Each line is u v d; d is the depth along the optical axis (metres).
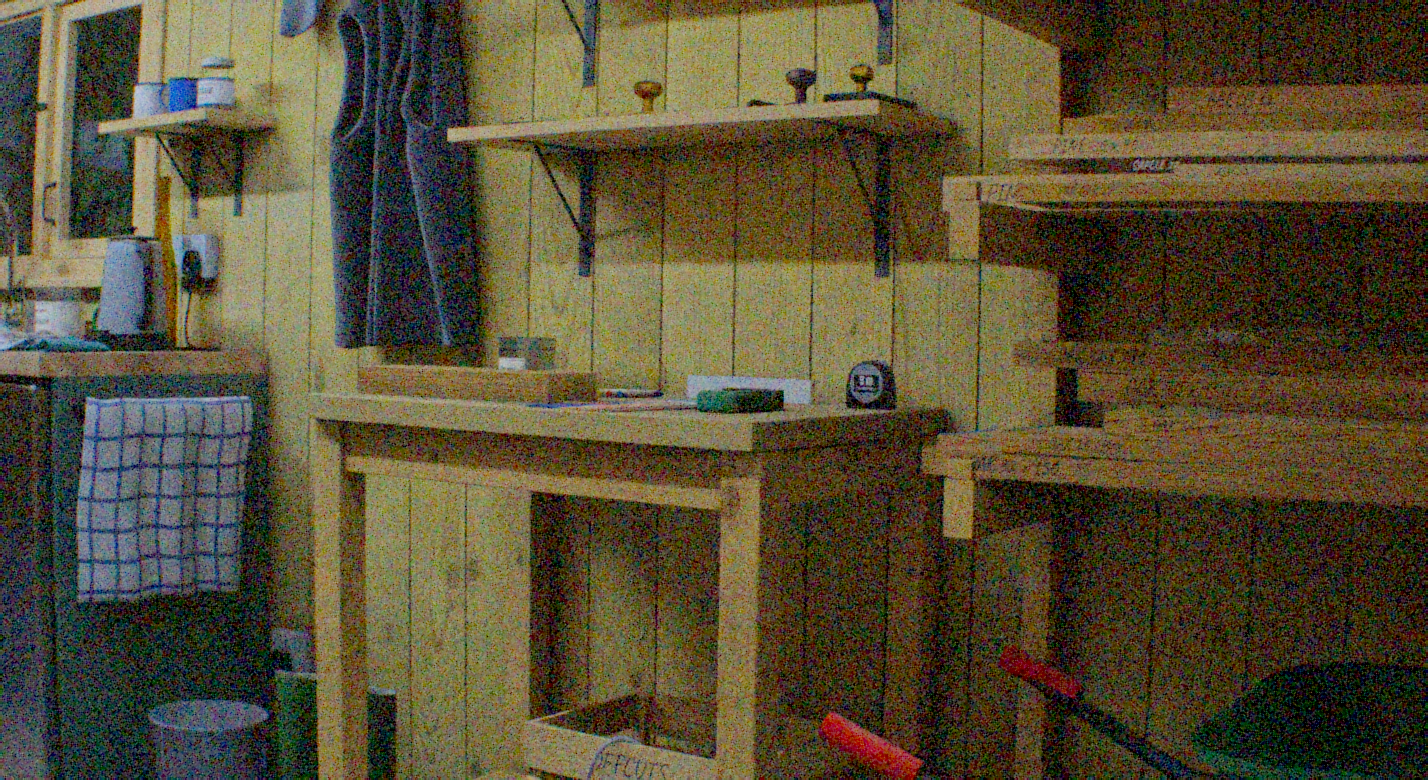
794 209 2.715
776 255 2.736
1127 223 2.393
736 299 2.781
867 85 2.634
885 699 2.554
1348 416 1.982
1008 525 2.158
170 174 3.646
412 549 3.215
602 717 2.619
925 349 2.585
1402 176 1.793
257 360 3.421
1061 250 2.281
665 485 2.216
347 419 2.516
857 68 2.477
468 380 2.503
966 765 2.553
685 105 2.833
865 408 2.493
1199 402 2.099
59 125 3.971
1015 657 2.354
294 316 3.401
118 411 3.013
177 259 3.569
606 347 2.936
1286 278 2.256
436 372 2.535
